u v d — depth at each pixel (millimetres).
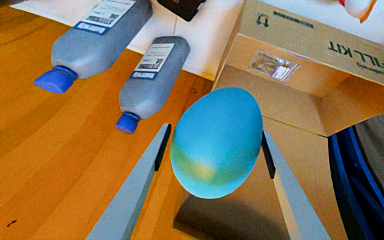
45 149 476
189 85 680
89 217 459
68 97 552
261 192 377
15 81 574
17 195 445
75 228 453
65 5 527
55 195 463
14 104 550
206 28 463
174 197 483
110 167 504
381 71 325
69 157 483
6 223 439
